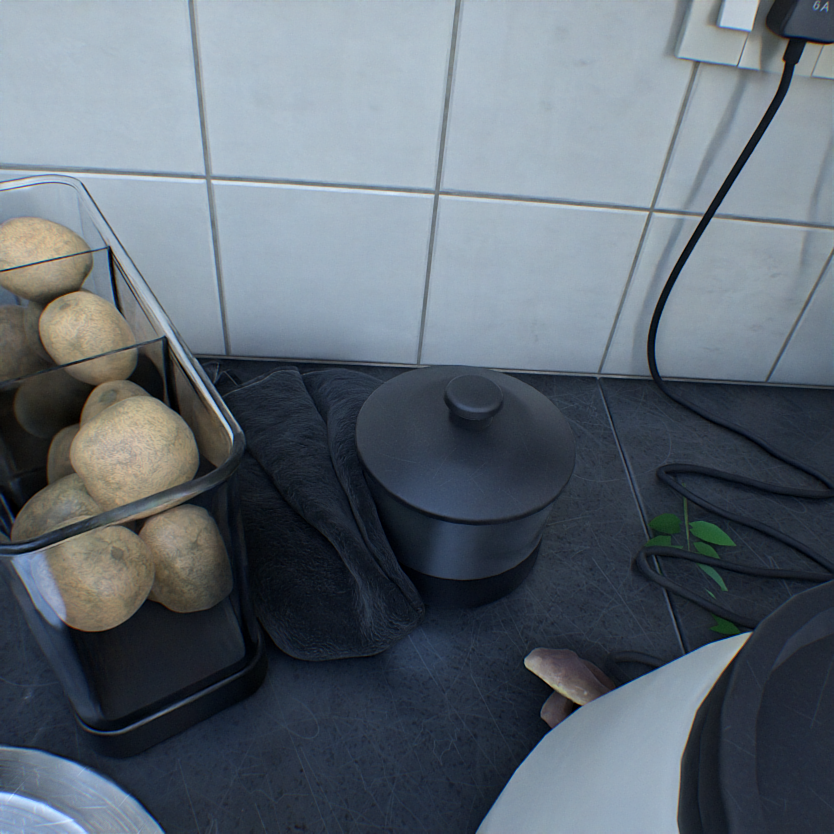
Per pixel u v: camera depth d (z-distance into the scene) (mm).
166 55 412
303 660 390
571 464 394
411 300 539
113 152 450
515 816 238
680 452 543
